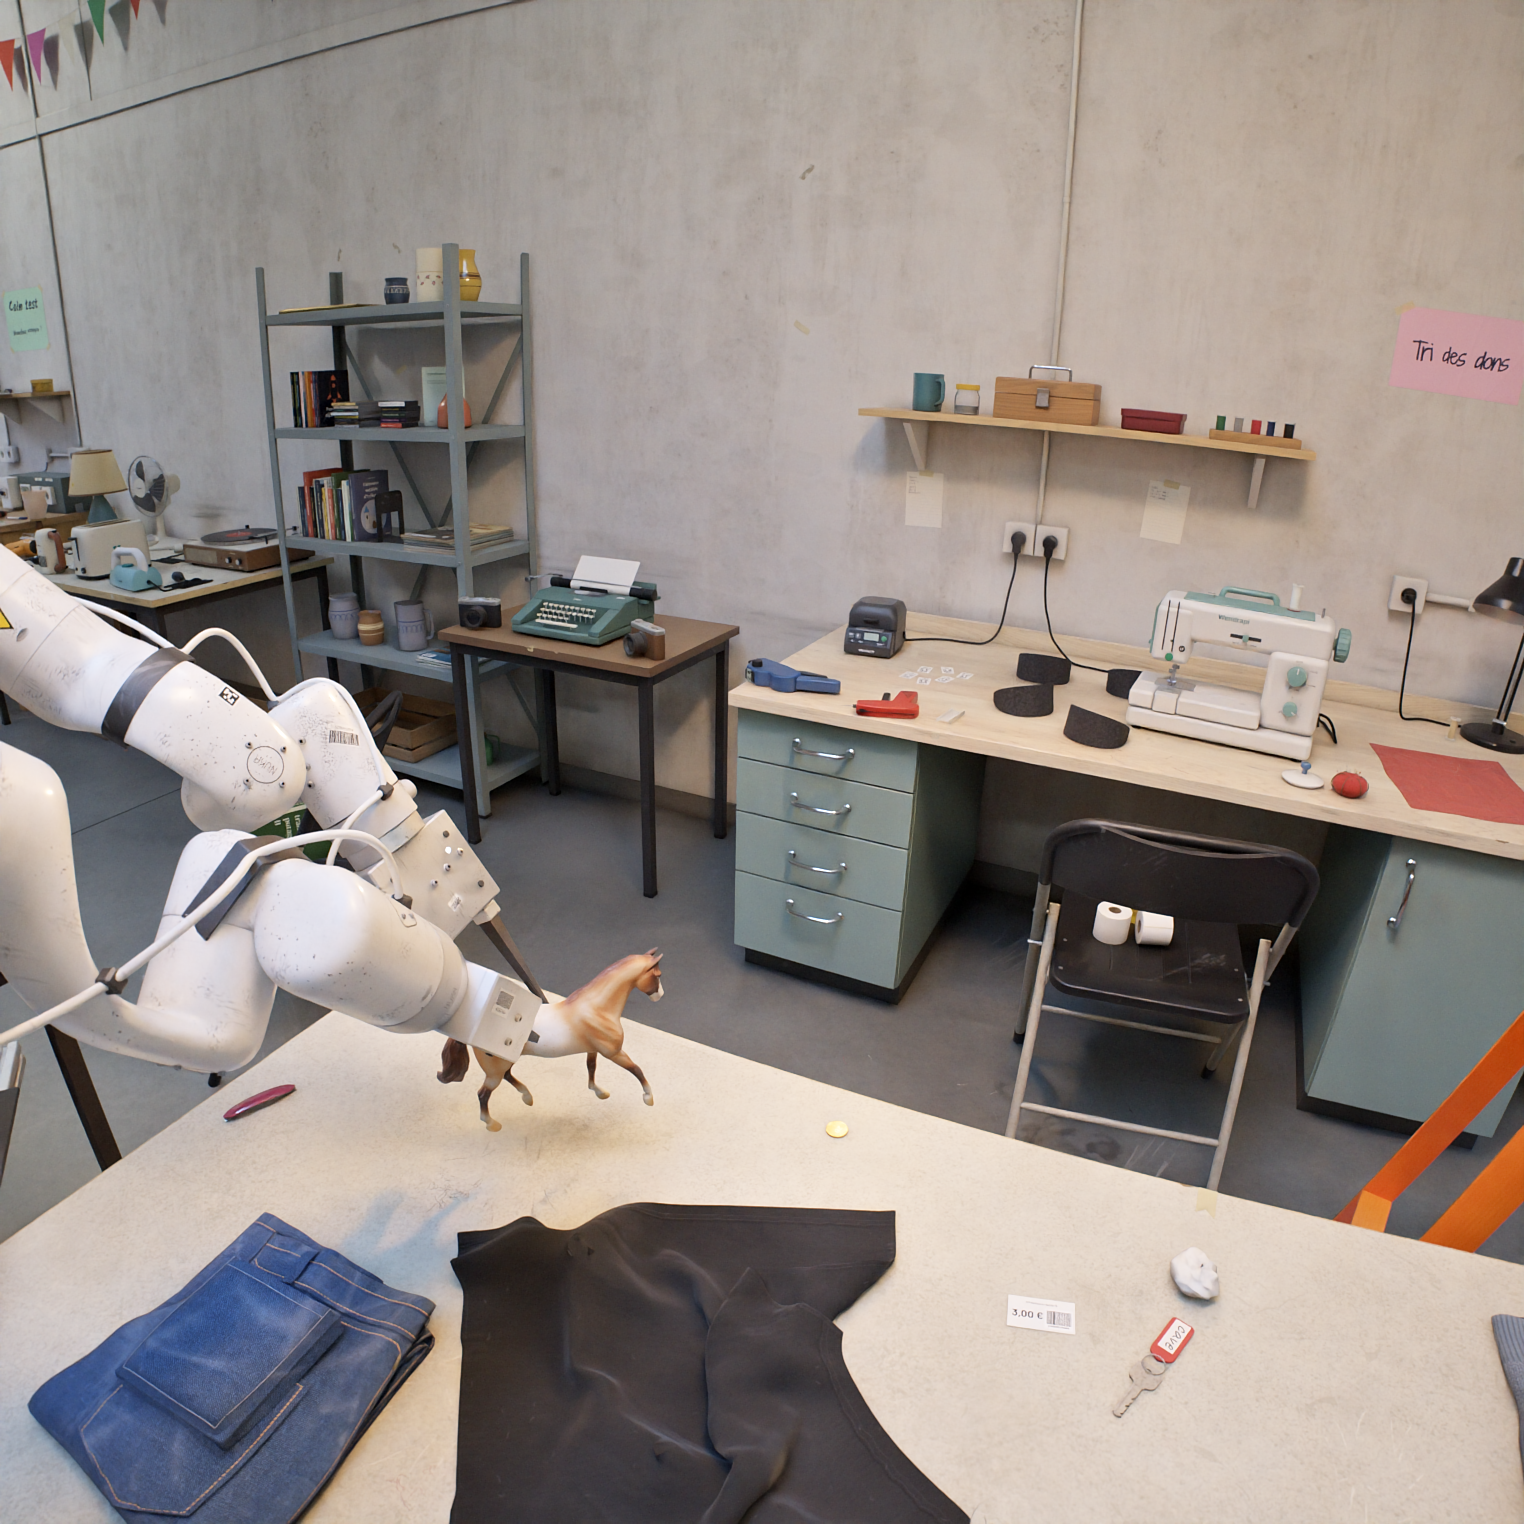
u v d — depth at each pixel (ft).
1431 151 5.963
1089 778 8.724
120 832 9.717
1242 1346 2.290
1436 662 7.103
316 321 9.397
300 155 10.195
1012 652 8.302
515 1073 3.288
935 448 8.343
